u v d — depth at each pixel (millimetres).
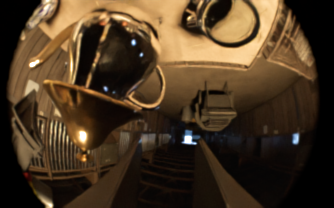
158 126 5376
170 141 8948
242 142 3512
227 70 1310
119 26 65
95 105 57
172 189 2837
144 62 104
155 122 4903
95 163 1501
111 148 1948
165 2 120
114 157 2000
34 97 60
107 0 99
